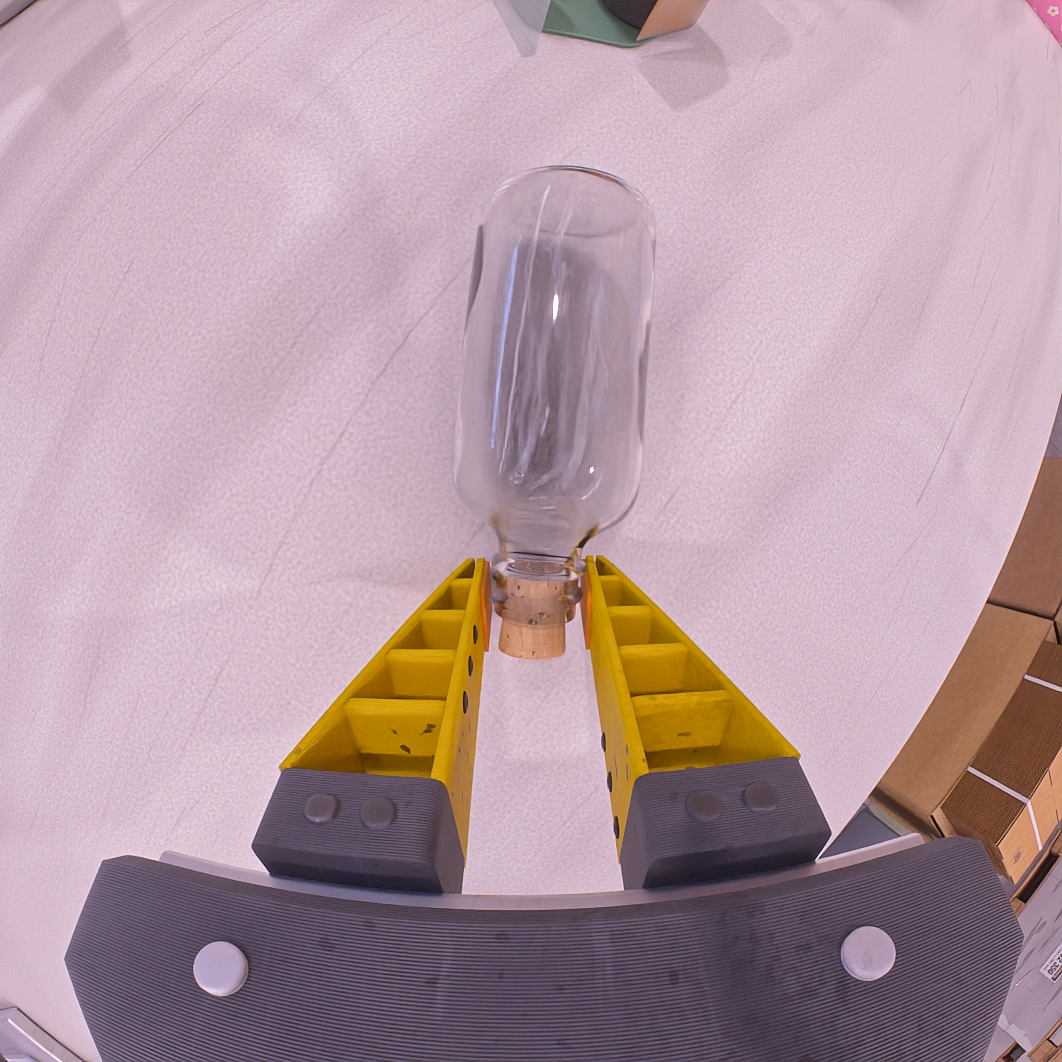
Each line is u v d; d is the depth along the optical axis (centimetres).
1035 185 15.9
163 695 11.6
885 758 16.7
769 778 5.6
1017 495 16.8
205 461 11.2
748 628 14.5
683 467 13.5
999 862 72.8
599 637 9.4
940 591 16.2
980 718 89.8
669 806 5.4
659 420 13.2
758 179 13.0
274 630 12.0
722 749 7.5
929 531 15.7
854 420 14.5
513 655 10.5
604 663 8.7
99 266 9.8
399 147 11.1
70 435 10.3
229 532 11.5
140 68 8.8
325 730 6.6
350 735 7.3
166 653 11.5
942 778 88.0
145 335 10.4
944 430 15.4
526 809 13.9
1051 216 16.4
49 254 9.3
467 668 8.3
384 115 10.8
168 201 10.0
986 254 15.2
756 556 14.2
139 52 8.7
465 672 8.1
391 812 5.3
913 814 94.9
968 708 94.5
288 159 10.5
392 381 11.9
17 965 10.7
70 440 10.3
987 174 15.0
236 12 9.2
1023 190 15.7
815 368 14.0
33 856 10.9
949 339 15.1
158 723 11.6
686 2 9.6
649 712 7.2
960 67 14.3
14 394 9.7
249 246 10.7
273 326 11.1
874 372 14.4
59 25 7.3
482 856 13.8
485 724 13.3
